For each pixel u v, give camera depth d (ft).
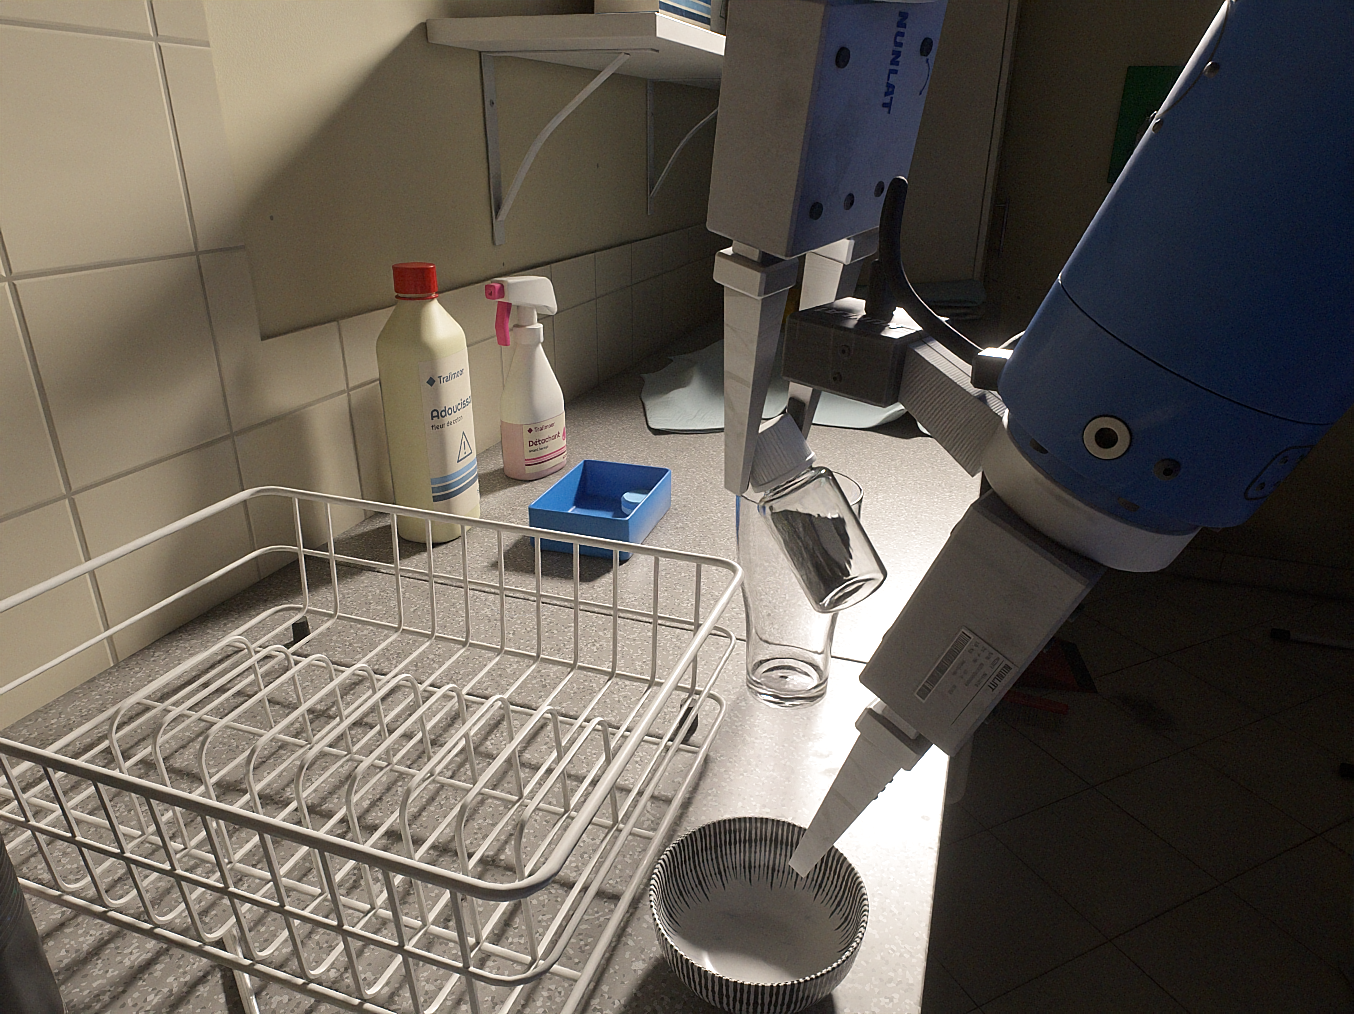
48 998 1.284
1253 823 6.011
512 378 3.364
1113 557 0.814
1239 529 9.099
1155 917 5.279
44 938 1.486
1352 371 0.673
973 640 0.882
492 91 3.496
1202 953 5.042
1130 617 8.591
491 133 3.530
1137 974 4.910
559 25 2.922
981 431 0.906
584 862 1.655
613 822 1.646
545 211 4.060
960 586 0.874
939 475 3.583
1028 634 0.844
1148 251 0.692
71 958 1.451
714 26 4.320
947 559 0.874
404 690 2.158
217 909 1.545
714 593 2.635
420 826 1.736
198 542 2.441
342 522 2.995
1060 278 0.799
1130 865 5.648
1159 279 0.687
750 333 1.132
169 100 2.176
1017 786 6.325
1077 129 8.297
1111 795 6.250
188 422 2.357
